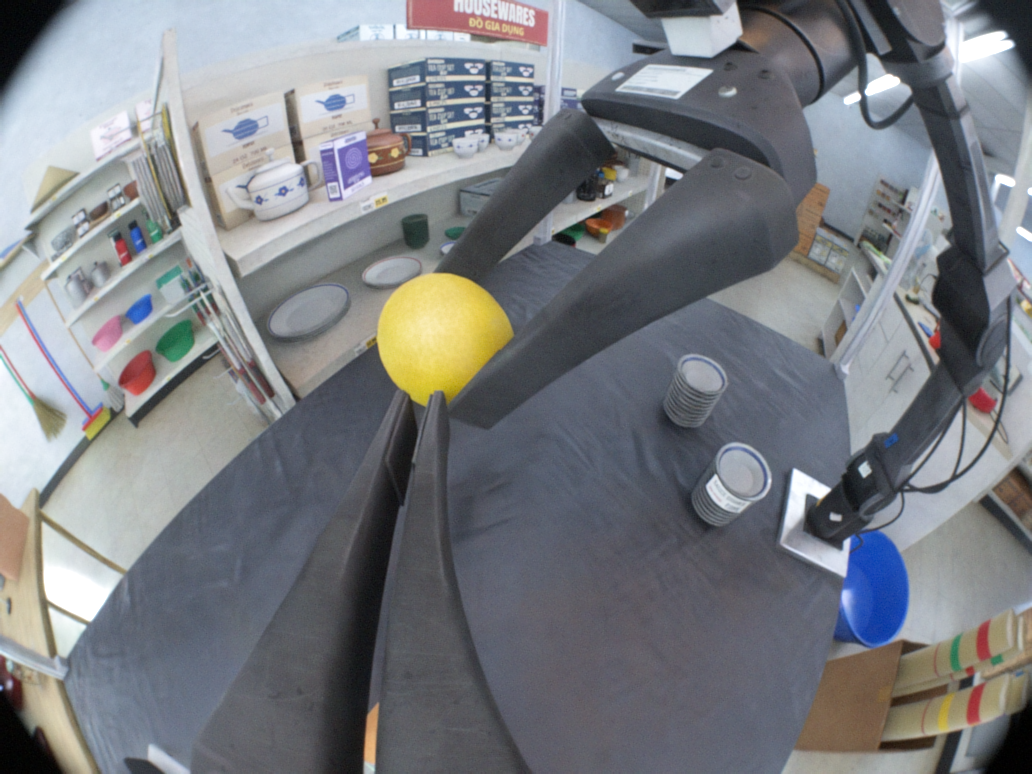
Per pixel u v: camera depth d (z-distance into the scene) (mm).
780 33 58
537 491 476
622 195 1602
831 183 4604
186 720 165
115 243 951
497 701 287
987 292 85
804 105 80
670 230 77
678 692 283
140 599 263
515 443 530
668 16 71
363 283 913
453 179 732
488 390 113
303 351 716
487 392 114
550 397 594
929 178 271
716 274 83
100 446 1252
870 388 1132
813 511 401
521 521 446
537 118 1144
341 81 545
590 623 353
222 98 409
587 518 449
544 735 258
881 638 633
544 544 424
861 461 322
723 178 69
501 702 286
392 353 124
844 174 4269
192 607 292
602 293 89
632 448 527
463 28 794
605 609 365
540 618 358
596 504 463
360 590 60
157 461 1282
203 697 205
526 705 284
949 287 136
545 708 282
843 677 512
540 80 1208
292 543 396
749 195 64
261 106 437
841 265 2915
